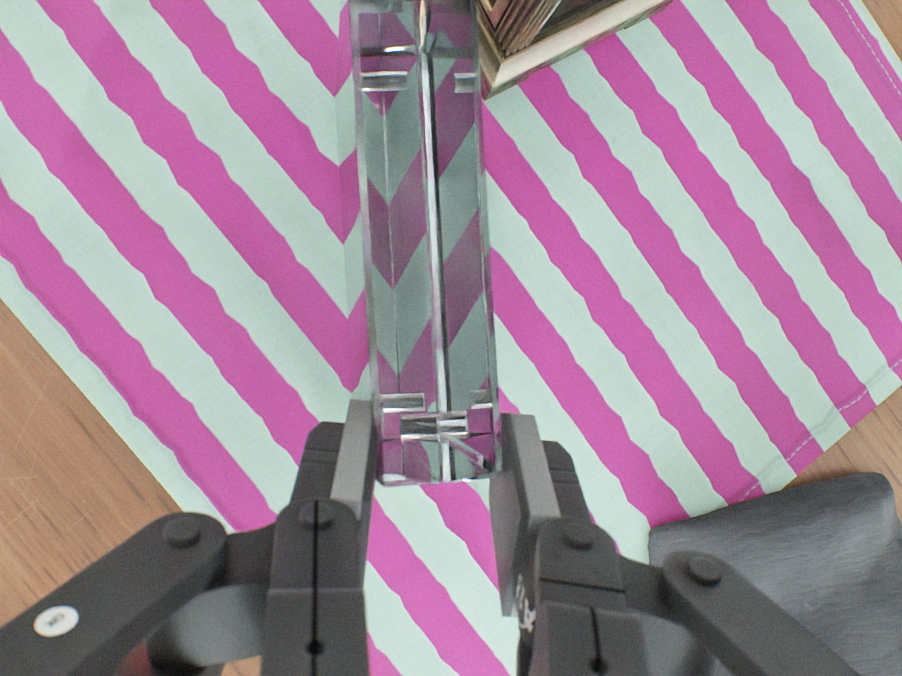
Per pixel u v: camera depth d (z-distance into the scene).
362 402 0.155
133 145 0.238
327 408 0.248
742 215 0.272
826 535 0.264
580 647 0.094
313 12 0.248
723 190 0.271
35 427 0.234
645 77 0.267
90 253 0.236
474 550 0.255
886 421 0.282
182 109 0.241
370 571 0.249
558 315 0.261
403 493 0.251
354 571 0.109
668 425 0.267
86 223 0.236
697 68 0.270
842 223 0.279
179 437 0.240
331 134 0.249
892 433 0.282
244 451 0.243
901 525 0.283
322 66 0.248
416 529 0.252
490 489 0.166
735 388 0.271
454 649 0.254
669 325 0.267
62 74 0.235
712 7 0.271
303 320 0.247
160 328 0.239
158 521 0.113
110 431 0.237
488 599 0.256
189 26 0.241
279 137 0.246
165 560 0.106
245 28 0.244
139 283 0.238
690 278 0.269
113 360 0.237
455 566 0.254
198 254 0.241
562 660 0.092
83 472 0.236
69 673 0.088
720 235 0.271
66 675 0.088
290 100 0.246
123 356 0.237
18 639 0.091
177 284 0.240
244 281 0.244
